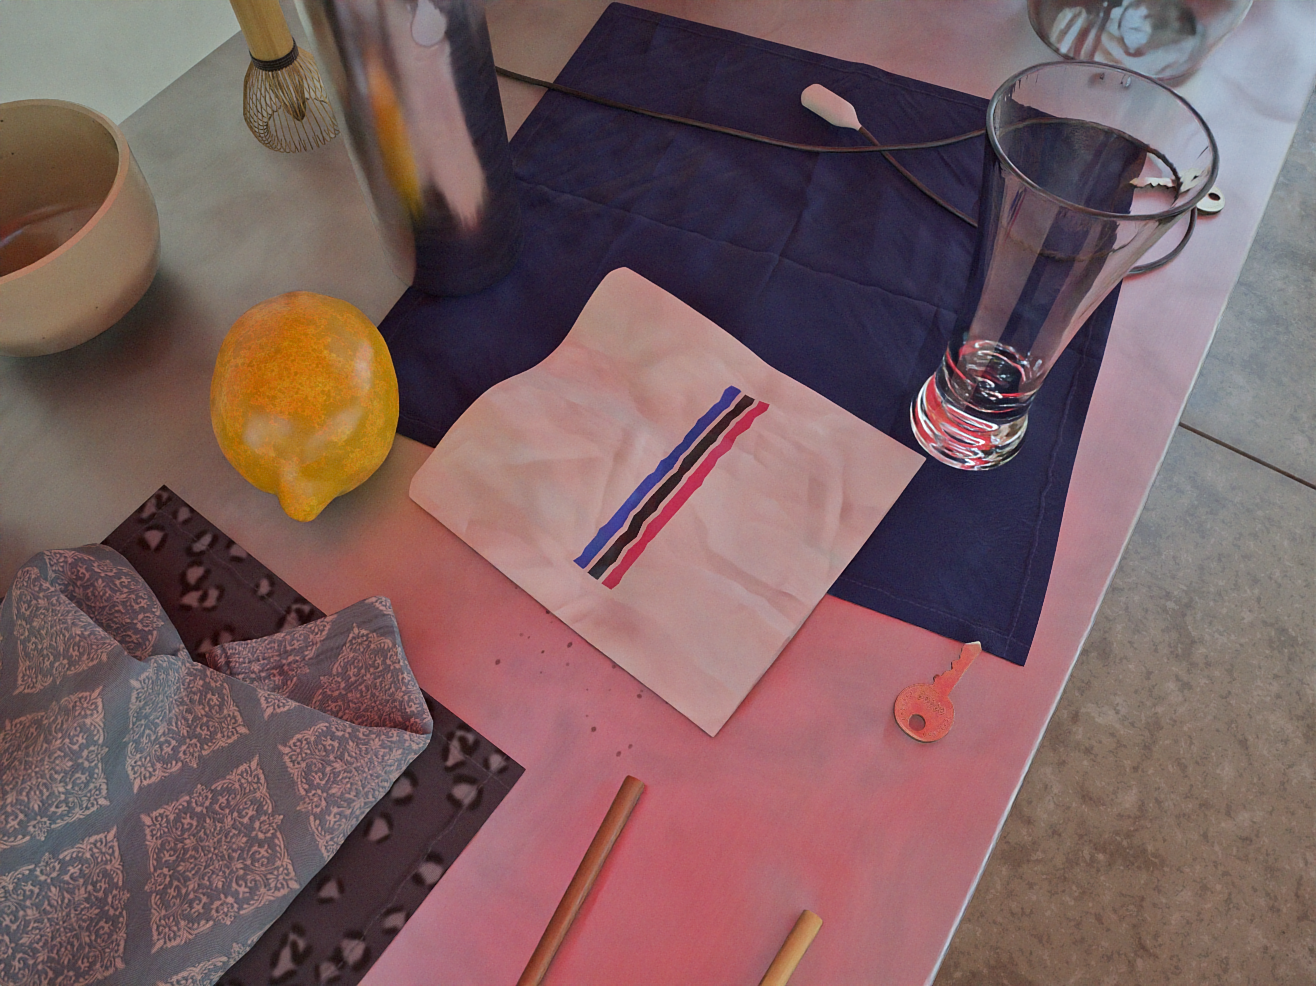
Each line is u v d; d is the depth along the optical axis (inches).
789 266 18.89
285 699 14.05
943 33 22.59
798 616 15.09
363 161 15.75
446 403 17.44
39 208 18.77
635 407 17.24
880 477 16.34
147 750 13.78
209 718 14.01
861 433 16.90
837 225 19.52
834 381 17.62
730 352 17.58
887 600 15.57
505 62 22.09
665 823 13.93
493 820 13.96
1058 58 22.17
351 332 15.25
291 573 15.86
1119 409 17.38
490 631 15.37
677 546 15.72
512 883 13.54
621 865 13.65
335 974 12.92
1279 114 21.30
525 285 18.77
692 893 13.47
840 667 15.06
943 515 16.31
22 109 17.31
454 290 18.17
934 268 18.94
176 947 12.36
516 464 16.30
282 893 12.89
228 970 12.93
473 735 14.50
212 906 12.66
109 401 17.55
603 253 19.14
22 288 15.40
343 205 19.90
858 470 16.41
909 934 13.19
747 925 13.26
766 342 18.01
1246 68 22.07
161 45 28.20
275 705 13.92
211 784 13.64
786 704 14.78
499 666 15.09
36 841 12.65
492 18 22.90
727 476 16.19
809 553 15.79
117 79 27.45
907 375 17.68
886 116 21.11
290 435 14.43
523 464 16.28
